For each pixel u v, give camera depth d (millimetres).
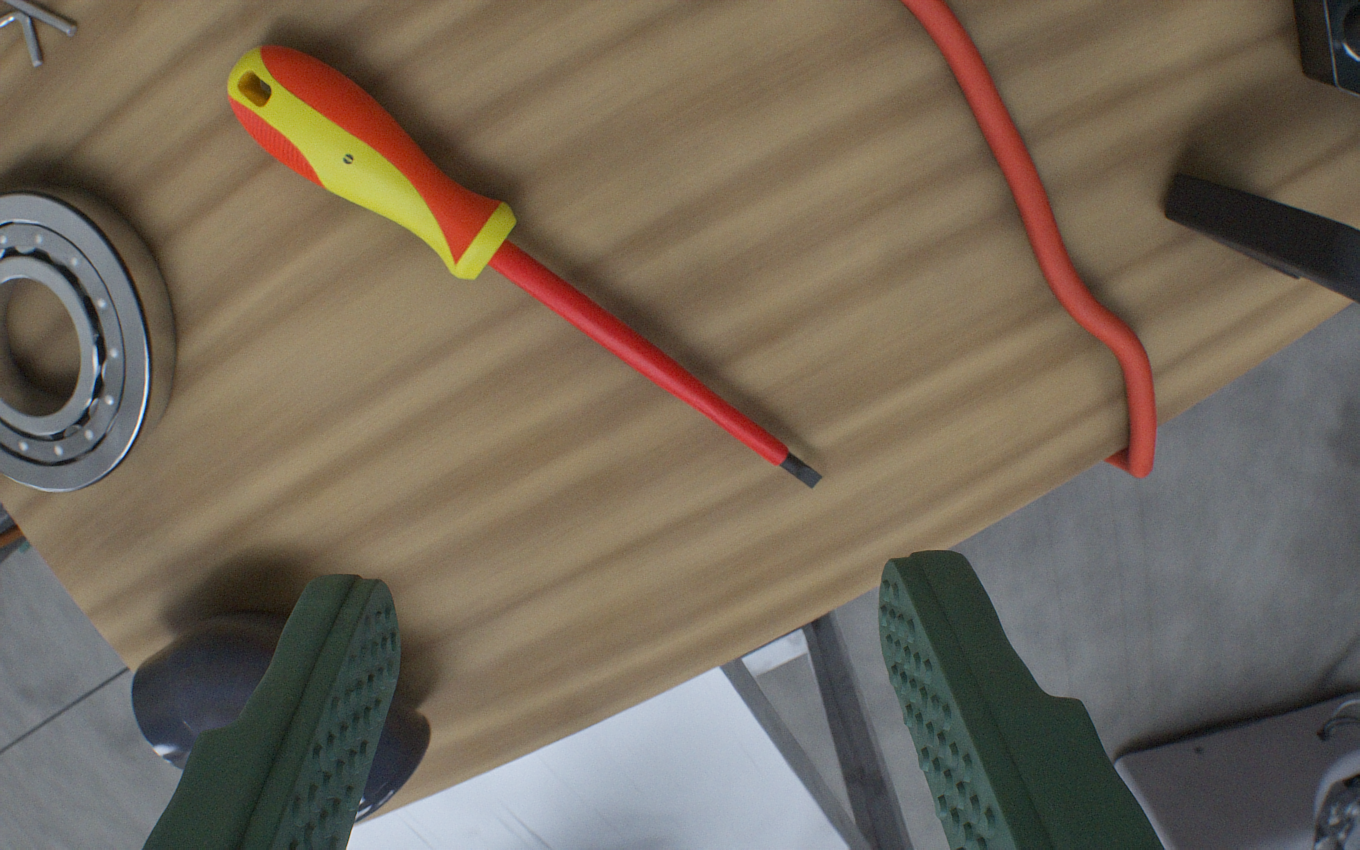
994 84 256
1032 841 75
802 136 268
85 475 274
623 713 483
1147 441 299
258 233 269
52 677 1274
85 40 237
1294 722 1389
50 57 237
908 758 1399
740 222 277
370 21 246
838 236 280
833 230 280
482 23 249
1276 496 1259
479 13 248
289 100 228
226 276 273
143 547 309
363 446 298
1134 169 275
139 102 248
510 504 309
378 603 119
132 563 311
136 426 268
